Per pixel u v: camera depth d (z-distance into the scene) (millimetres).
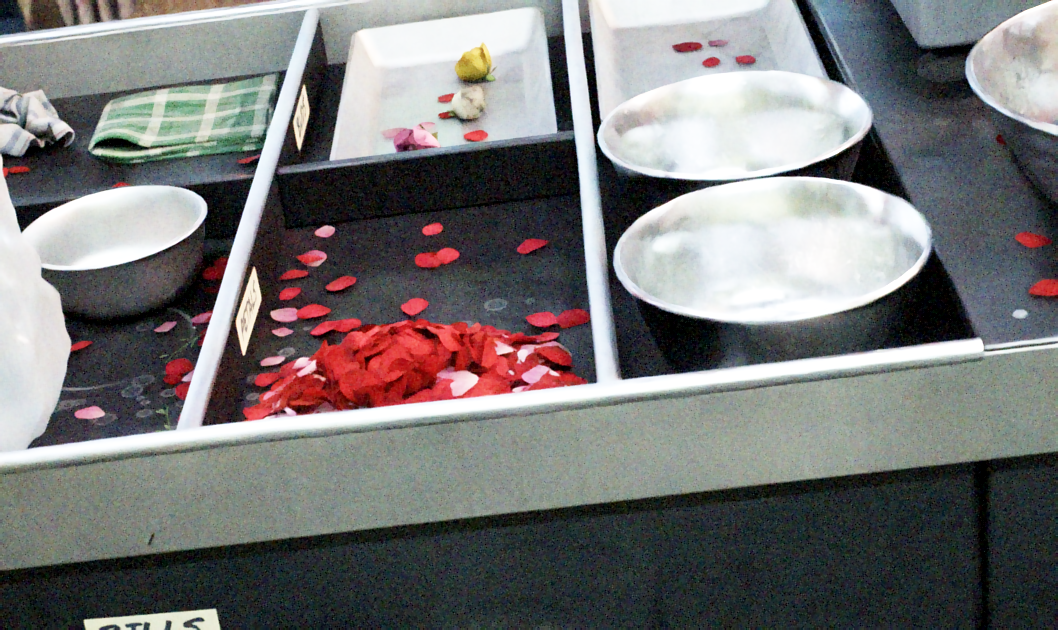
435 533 984
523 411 930
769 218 1083
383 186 1287
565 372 1036
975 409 935
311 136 1461
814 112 1220
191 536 967
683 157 1247
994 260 999
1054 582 1005
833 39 1340
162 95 1552
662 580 1001
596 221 1124
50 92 1623
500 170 1282
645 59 1485
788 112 1234
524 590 1004
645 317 995
